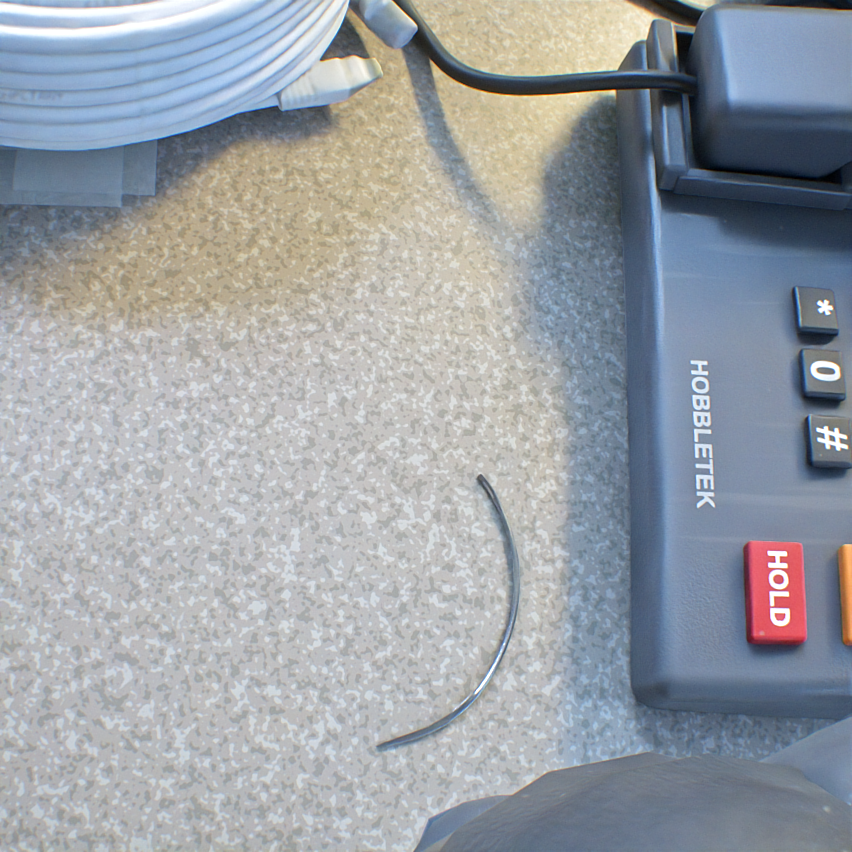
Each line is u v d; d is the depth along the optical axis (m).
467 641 0.293
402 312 0.323
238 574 0.284
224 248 0.316
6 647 0.261
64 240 0.304
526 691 0.292
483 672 0.291
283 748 0.270
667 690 0.278
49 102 0.276
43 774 0.253
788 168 0.326
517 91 0.340
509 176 0.351
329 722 0.276
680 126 0.328
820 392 0.305
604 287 0.345
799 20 0.319
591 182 0.359
